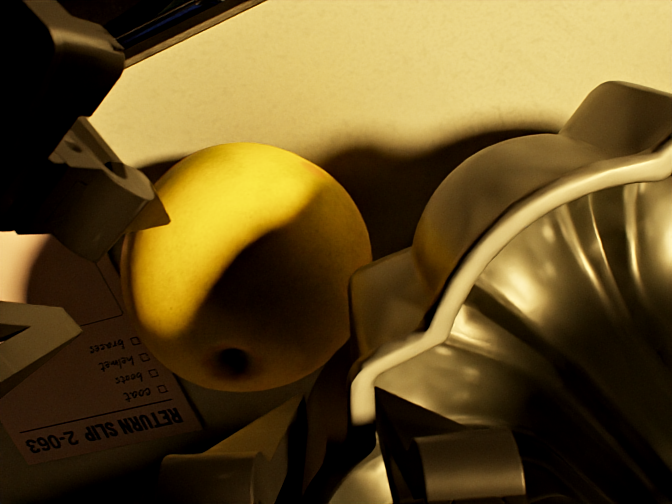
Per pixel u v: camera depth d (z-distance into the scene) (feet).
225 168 1.202
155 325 1.199
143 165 1.448
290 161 1.238
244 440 0.794
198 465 0.687
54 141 0.679
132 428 1.687
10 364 0.936
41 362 0.988
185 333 1.182
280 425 0.826
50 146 0.680
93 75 0.656
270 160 1.222
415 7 1.256
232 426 1.649
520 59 1.260
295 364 1.214
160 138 1.421
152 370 1.617
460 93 1.297
